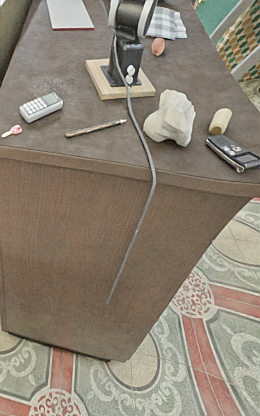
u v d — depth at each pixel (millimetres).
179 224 628
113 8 630
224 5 2324
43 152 593
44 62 811
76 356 1263
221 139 559
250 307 1345
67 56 825
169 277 749
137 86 689
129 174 568
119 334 1014
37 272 909
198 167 538
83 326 1047
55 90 722
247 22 2188
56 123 643
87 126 629
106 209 663
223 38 2271
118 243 723
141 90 678
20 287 998
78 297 933
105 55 818
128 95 655
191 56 794
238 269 1450
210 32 2401
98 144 593
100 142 596
